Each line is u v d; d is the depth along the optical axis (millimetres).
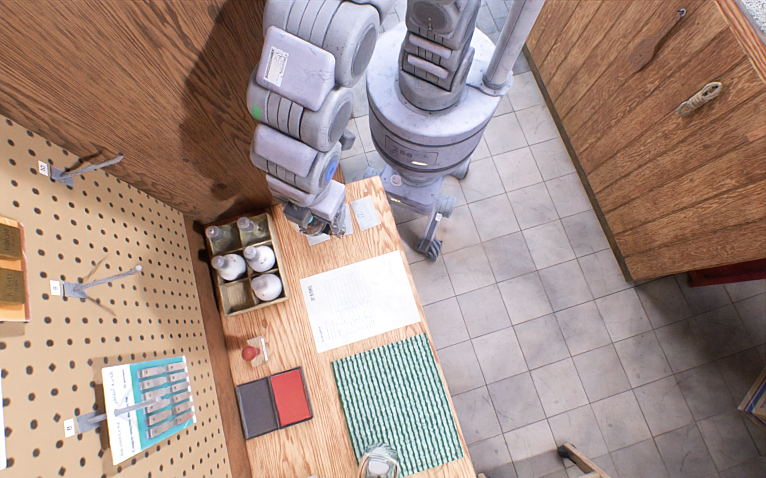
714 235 1223
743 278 1452
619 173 1560
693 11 1084
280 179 442
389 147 1008
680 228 1344
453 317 1675
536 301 1693
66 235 454
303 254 864
